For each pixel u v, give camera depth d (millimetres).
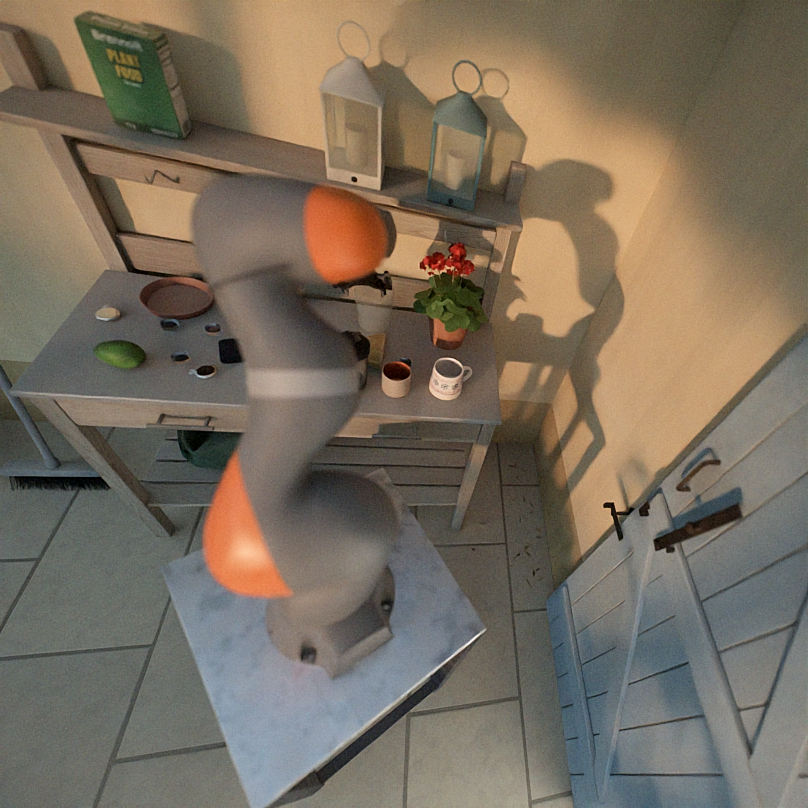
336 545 579
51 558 1480
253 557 548
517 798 1469
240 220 511
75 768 1217
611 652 1311
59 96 941
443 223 1316
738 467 873
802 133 851
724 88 1082
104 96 897
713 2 1029
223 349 1201
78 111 930
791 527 748
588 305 1702
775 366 836
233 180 518
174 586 837
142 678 1370
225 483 555
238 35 947
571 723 1551
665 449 1216
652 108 1188
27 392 981
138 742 1283
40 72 929
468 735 1533
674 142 1267
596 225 1437
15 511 1529
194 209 516
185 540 1632
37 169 1079
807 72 850
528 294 1615
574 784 1495
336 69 937
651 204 1380
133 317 1180
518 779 1501
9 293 1311
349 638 746
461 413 1322
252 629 833
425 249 1410
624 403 1458
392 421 1288
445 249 1421
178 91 941
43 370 1021
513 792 1476
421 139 1160
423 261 1216
